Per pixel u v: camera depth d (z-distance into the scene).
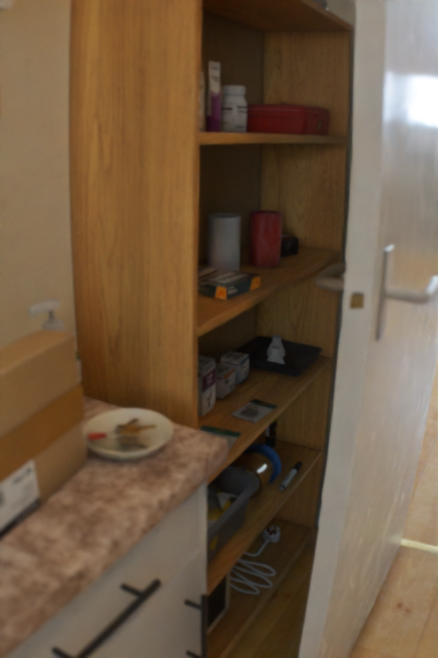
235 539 1.267
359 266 0.694
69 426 0.664
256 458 1.415
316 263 1.309
